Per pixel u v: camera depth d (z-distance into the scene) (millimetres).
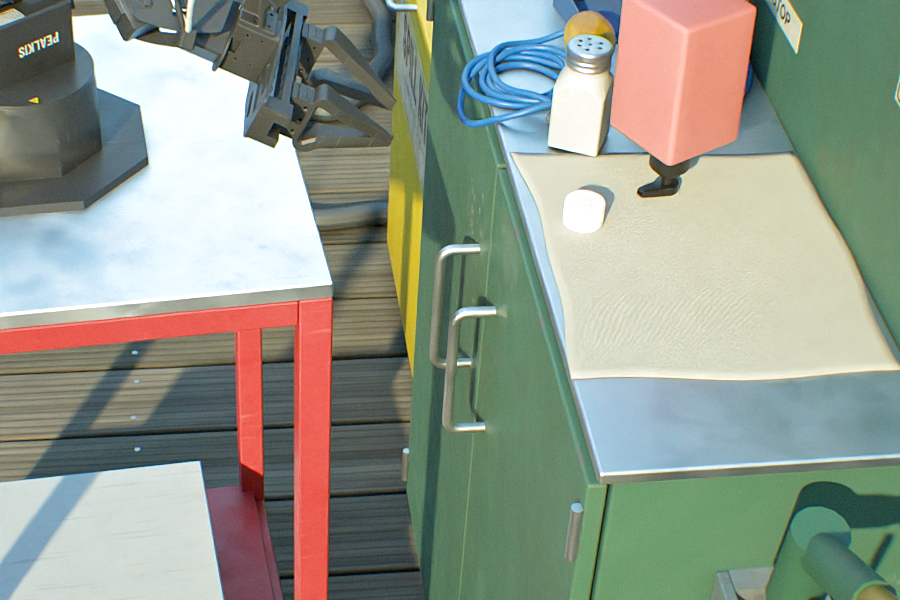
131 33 1315
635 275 1391
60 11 1479
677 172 1456
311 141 1342
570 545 1262
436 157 1909
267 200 1504
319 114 3204
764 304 1369
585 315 1347
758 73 1646
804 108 1525
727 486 1242
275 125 1320
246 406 2071
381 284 2855
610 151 1532
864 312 1367
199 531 1961
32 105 1456
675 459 1227
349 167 3115
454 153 1777
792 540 1173
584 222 1426
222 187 1517
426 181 1998
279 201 1504
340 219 2940
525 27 1698
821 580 1131
